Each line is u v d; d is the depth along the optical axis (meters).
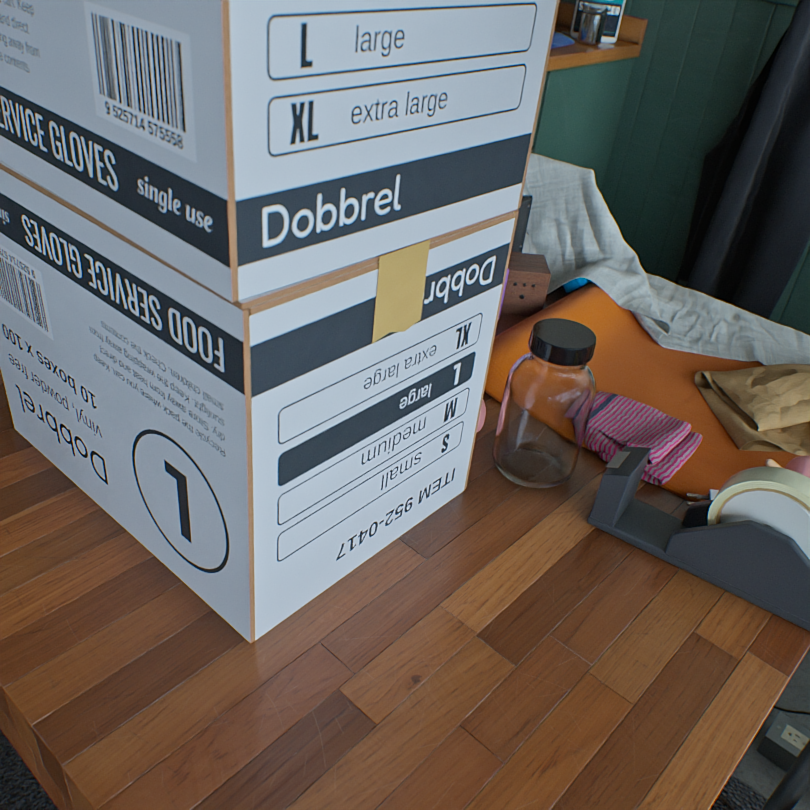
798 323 2.068
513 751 0.511
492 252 0.569
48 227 0.523
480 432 0.801
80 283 0.523
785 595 0.618
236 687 0.531
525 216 1.113
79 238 0.499
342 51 0.382
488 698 0.542
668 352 0.977
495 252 0.572
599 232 1.124
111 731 0.497
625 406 0.848
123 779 0.472
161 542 0.601
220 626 0.571
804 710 1.478
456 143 0.477
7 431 0.731
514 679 0.557
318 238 0.427
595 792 0.494
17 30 0.455
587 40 1.962
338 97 0.393
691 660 0.587
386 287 0.489
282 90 0.366
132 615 0.572
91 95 0.424
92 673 0.530
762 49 1.883
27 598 0.576
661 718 0.543
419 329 0.541
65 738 0.490
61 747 0.485
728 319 1.069
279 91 0.365
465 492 0.720
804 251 1.991
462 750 0.509
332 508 0.561
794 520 0.601
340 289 0.458
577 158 2.114
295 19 0.354
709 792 0.501
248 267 0.400
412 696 0.538
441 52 0.432
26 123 0.491
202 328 0.441
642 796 0.495
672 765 0.514
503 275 0.596
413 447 0.612
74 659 0.537
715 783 0.506
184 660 0.544
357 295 0.472
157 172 0.406
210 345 0.442
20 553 0.610
